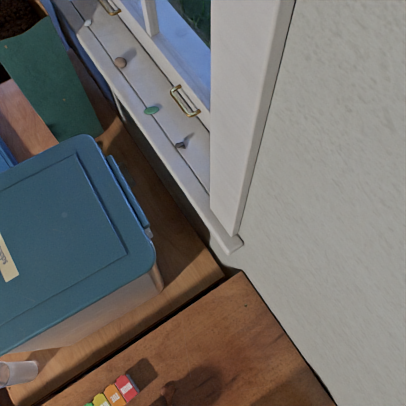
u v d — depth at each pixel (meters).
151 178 1.091
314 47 0.226
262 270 0.651
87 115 1.031
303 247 0.422
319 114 0.259
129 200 0.664
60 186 0.667
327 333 0.516
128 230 0.639
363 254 0.310
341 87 0.224
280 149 0.341
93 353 0.918
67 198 0.659
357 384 0.519
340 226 0.319
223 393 0.711
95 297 0.599
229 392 0.712
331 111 0.245
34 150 1.129
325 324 0.502
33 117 1.173
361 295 0.355
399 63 0.178
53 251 0.624
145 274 0.678
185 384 0.718
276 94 0.295
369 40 0.186
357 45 0.195
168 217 1.047
